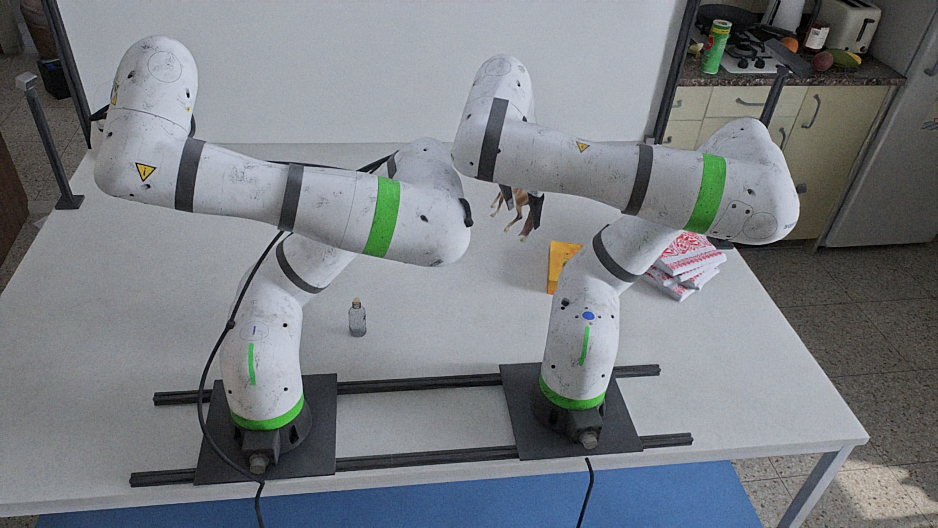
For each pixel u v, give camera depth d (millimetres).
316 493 1827
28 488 1222
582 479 1916
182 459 1290
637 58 2225
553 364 1290
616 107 2328
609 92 2289
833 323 2860
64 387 1404
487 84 1096
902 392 2575
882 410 2498
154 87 922
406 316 1637
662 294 1766
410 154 1171
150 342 1517
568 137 1052
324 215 981
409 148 1188
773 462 2284
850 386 2582
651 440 1372
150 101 919
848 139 2832
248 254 1782
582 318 1258
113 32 1957
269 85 2117
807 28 2802
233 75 2082
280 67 2086
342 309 1642
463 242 1051
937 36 2546
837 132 2800
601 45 2180
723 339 1648
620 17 2130
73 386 1407
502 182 1075
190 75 960
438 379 1464
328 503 1806
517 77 1110
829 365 2662
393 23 2047
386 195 1006
